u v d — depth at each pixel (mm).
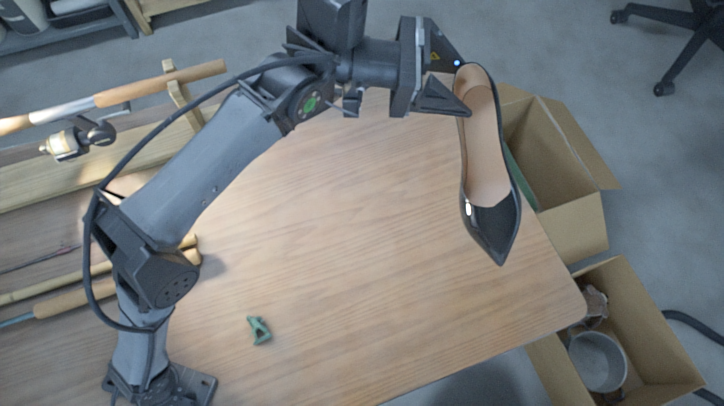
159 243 417
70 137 807
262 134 439
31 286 794
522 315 789
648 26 2066
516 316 788
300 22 455
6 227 861
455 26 2067
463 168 571
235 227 860
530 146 1615
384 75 495
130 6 1887
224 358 759
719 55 1992
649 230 1639
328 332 777
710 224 1648
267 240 849
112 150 915
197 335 775
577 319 785
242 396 734
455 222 864
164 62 792
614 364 1402
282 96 430
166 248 406
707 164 1756
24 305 797
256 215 871
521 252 838
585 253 1365
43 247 843
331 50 449
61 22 1873
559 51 2002
